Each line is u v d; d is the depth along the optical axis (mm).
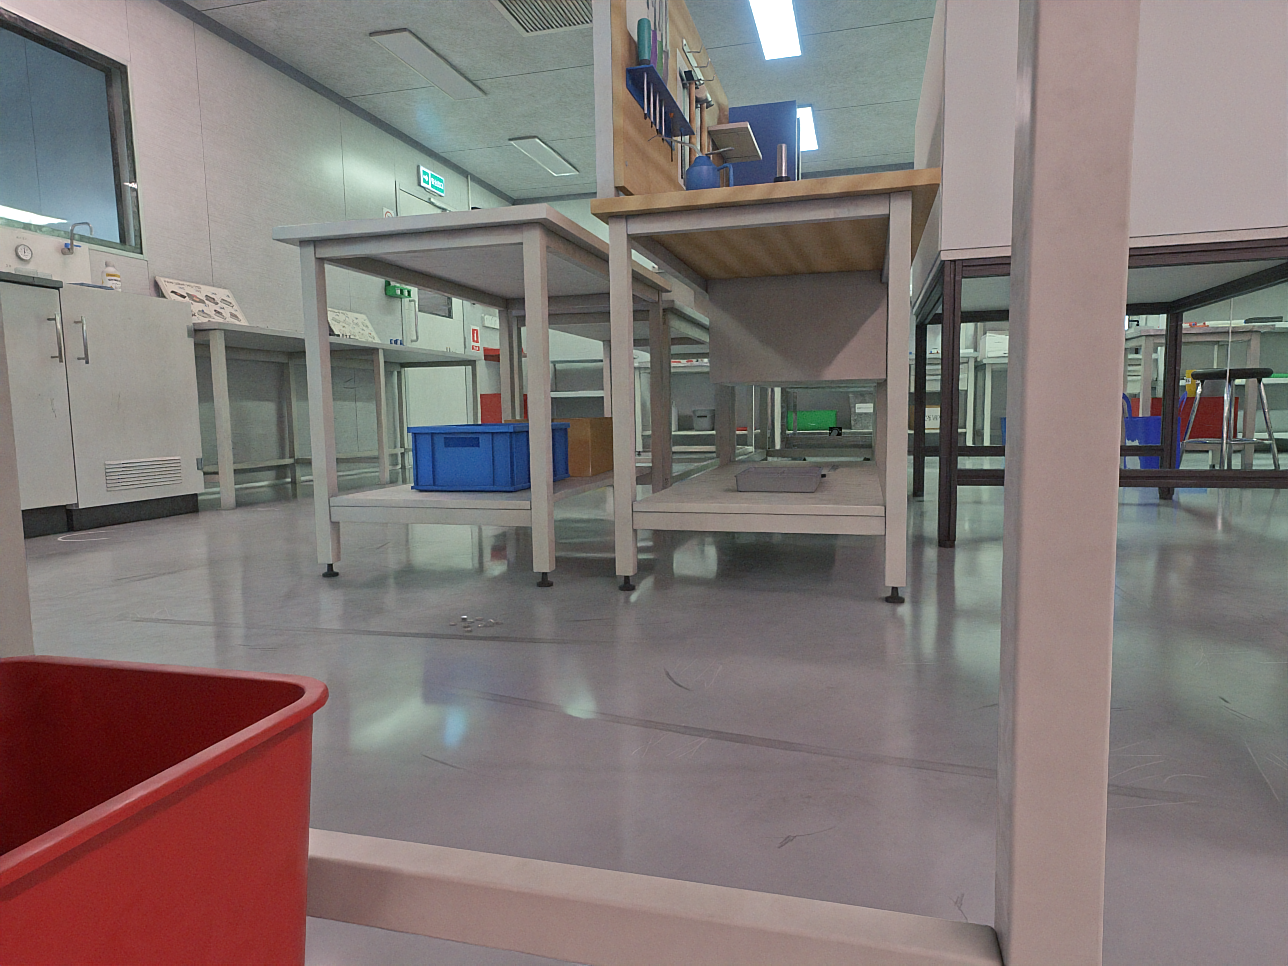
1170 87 1984
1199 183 1987
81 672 375
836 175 6921
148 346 3115
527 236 1751
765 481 1911
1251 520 2660
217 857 282
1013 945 371
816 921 410
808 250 2112
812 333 2499
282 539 2589
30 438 2683
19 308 2646
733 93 5182
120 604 1729
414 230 1808
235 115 4329
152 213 3833
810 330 2500
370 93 5096
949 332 2196
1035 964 370
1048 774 360
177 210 3970
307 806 331
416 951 600
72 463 2823
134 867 249
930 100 2540
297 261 4802
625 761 915
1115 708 1052
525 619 1544
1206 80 1963
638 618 1537
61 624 1571
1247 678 1159
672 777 873
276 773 308
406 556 2244
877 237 1965
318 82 4918
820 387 4245
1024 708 360
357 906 473
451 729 1016
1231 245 1995
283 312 4690
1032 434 348
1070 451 345
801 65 4779
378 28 4242
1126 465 4169
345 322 5138
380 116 5490
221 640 1438
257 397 4495
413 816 799
